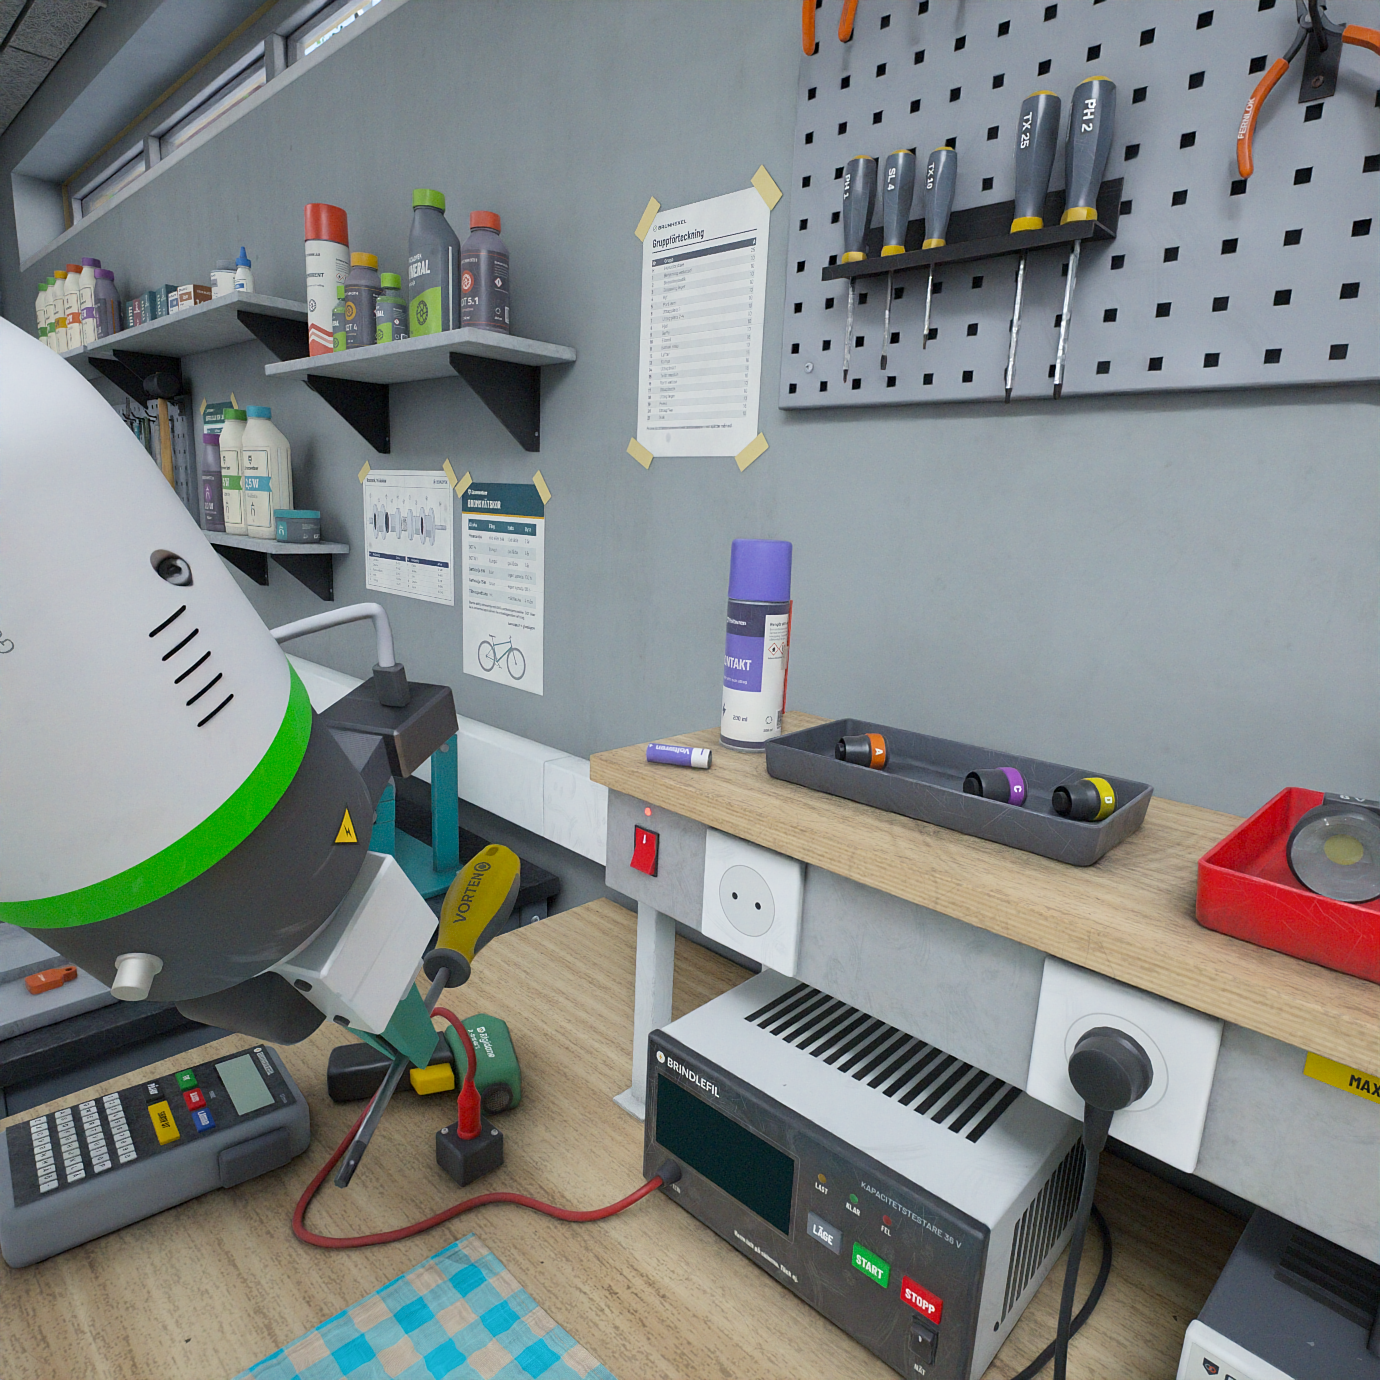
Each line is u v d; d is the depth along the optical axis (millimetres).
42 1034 850
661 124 987
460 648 1412
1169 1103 428
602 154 1056
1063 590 743
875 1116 590
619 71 1021
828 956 575
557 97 1099
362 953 308
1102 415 705
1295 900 405
